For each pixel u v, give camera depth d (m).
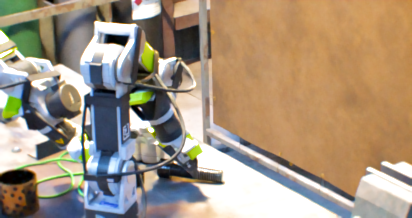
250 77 3.983
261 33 3.864
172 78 2.061
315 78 3.677
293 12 3.683
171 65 2.070
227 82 4.125
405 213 1.684
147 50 1.953
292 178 3.904
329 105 3.644
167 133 2.108
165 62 2.029
